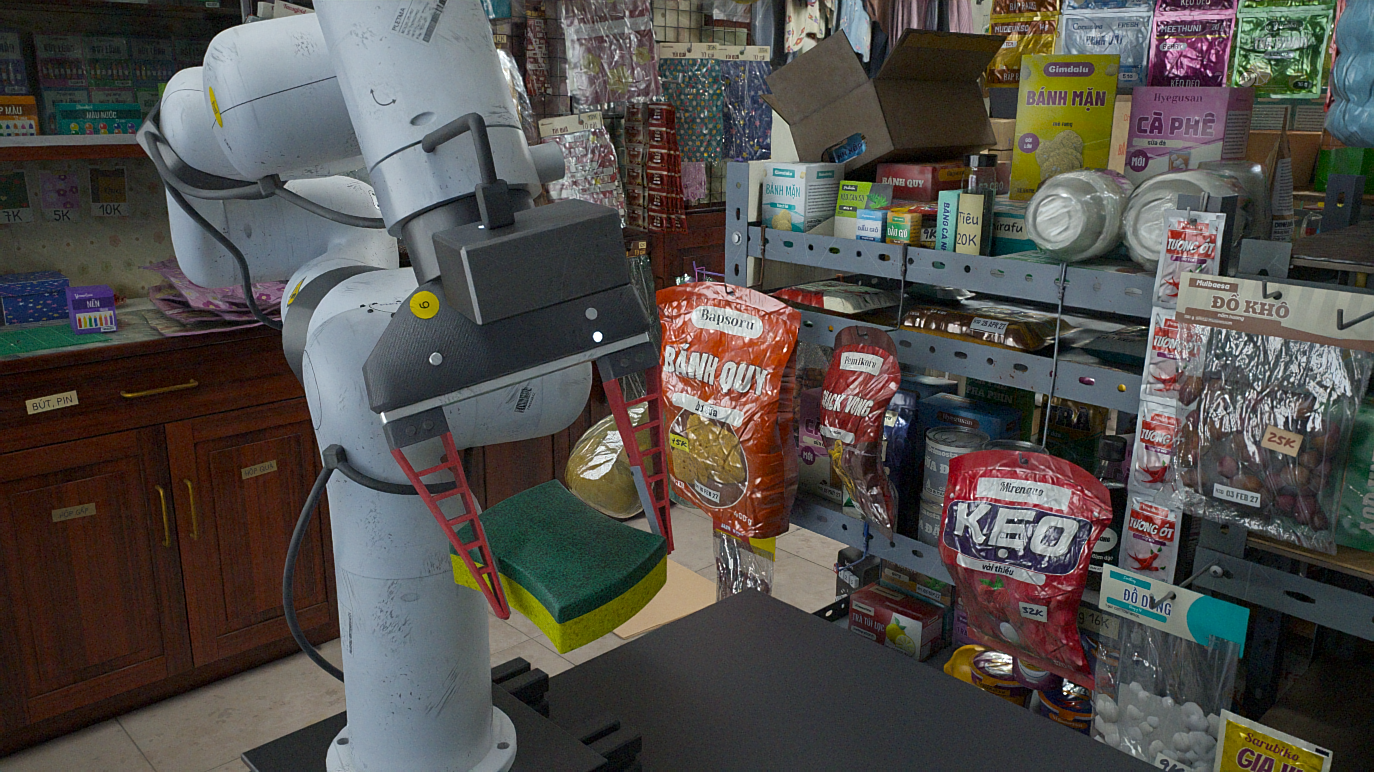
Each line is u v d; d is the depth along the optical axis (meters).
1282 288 0.885
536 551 0.499
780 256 1.398
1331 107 0.750
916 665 0.941
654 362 0.523
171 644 2.392
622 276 0.431
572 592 0.472
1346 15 0.723
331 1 0.476
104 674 2.307
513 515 0.525
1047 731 0.845
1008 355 1.179
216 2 2.494
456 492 0.482
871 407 1.210
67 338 2.220
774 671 0.929
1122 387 1.109
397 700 0.665
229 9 2.477
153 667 2.375
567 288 0.421
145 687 2.429
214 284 0.847
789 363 1.350
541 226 0.412
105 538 2.252
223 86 0.520
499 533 0.512
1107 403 1.105
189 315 2.286
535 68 2.842
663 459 0.521
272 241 0.841
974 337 1.342
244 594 2.491
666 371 1.402
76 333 2.248
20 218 2.451
